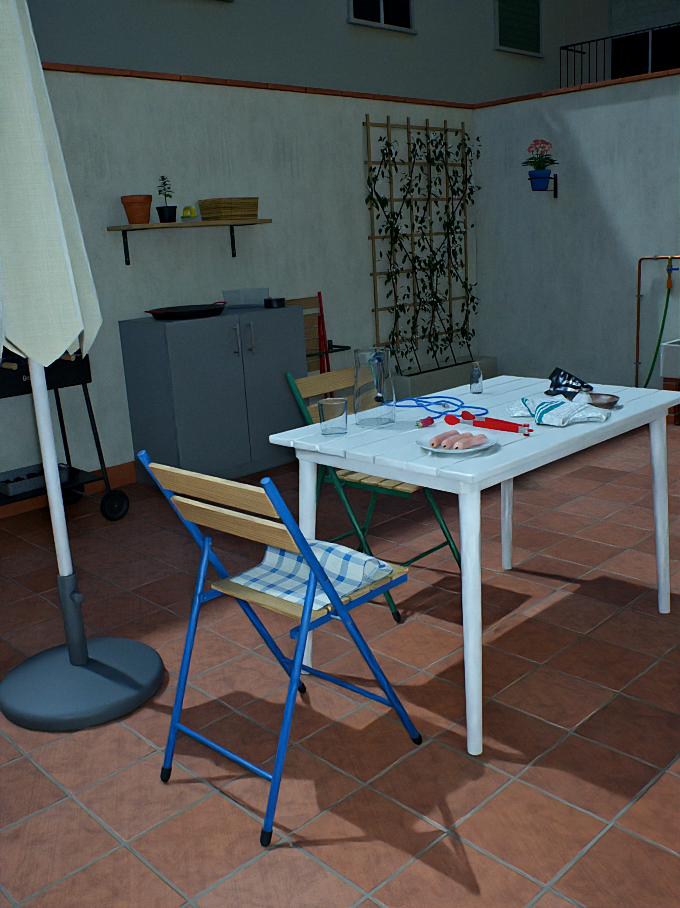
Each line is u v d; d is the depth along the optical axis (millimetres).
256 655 2635
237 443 4534
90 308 2288
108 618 2957
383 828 1828
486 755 2061
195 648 2701
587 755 2037
